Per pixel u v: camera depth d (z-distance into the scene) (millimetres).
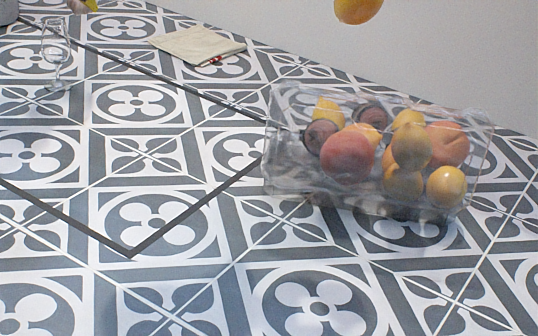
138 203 1040
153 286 891
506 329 893
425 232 1054
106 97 1317
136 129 1226
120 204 1033
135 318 840
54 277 886
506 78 1342
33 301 847
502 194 1171
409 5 1390
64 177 1077
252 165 1164
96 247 944
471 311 915
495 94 1366
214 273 924
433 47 1398
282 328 852
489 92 1371
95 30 1588
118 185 1074
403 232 1048
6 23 1542
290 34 1576
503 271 994
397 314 895
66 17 1635
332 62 1544
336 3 879
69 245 942
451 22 1357
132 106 1297
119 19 1661
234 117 1303
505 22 1300
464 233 1063
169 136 1218
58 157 1123
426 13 1378
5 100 1265
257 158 1185
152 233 982
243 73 1475
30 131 1182
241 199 1077
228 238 991
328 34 1521
